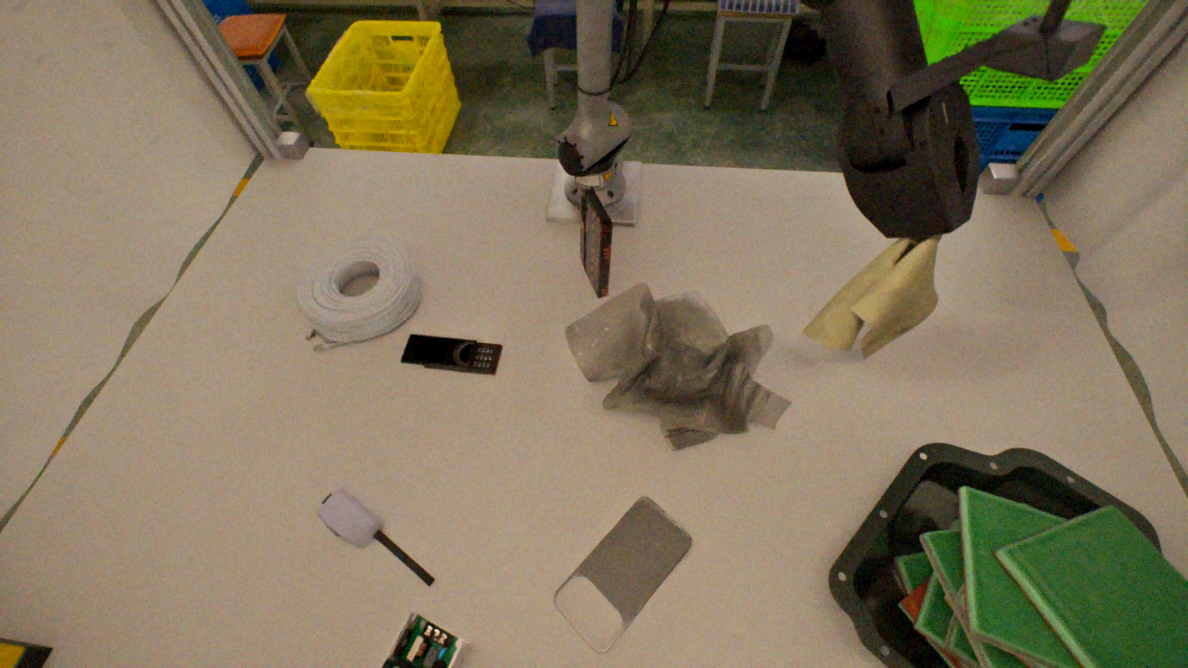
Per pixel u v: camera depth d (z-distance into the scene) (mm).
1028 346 690
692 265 797
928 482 565
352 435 669
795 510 590
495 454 645
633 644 526
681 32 2863
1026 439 621
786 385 677
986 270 763
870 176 461
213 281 830
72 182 677
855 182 475
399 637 512
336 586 570
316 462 651
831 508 589
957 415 642
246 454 662
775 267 787
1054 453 611
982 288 746
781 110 2430
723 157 2266
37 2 623
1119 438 616
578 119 756
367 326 713
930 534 477
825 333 557
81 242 694
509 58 2806
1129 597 406
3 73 602
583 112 744
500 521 600
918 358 689
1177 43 642
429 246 848
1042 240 789
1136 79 669
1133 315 665
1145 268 662
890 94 427
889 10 399
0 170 599
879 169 477
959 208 438
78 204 682
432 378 710
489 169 948
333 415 687
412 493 623
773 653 516
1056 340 693
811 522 582
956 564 460
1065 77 1575
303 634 546
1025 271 759
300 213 908
